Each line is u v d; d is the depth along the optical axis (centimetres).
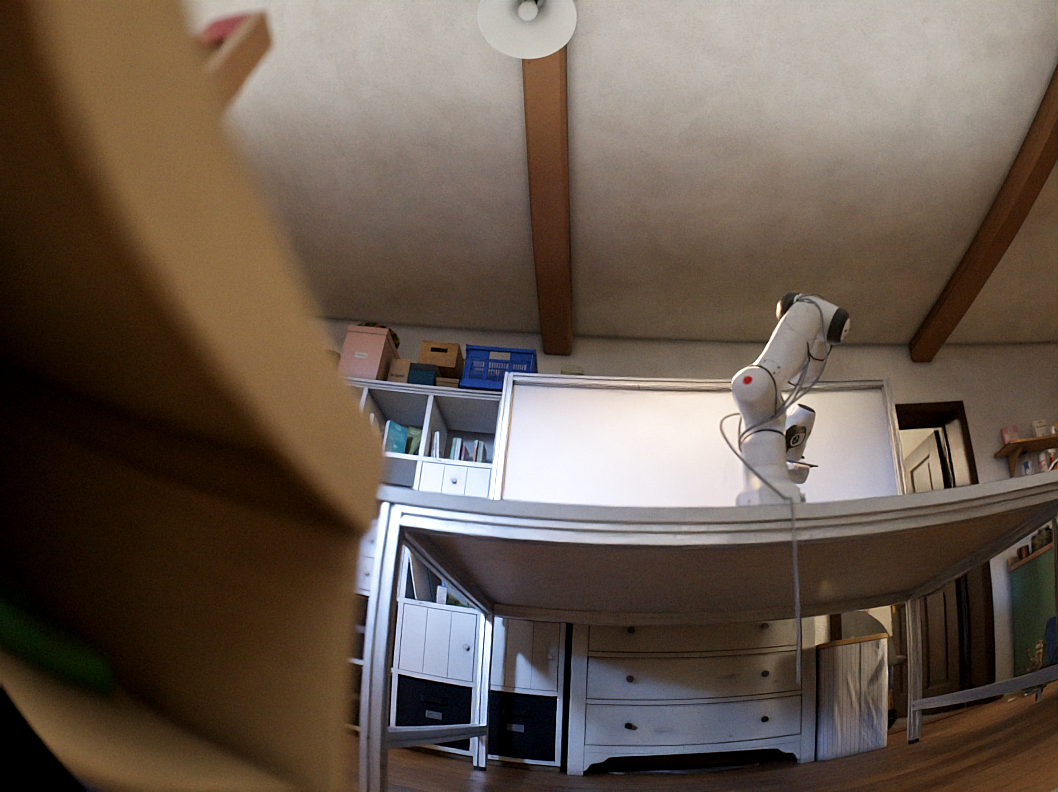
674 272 338.0
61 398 38.6
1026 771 61.3
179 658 26.7
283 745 24.7
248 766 21.3
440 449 301.8
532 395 287.5
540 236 299.0
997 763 81.2
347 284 354.5
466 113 262.2
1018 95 236.2
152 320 26.4
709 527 124.7
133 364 30.8
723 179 287.6
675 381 289.3
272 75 241.7
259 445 37.7
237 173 21.6
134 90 14.0
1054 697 142.9
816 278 338.7
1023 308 357.4
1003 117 246.8
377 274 346.4
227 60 47.2
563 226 293.5
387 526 122.7
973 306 356.0
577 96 255.4
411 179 291.3
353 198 300.9
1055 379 369.7
